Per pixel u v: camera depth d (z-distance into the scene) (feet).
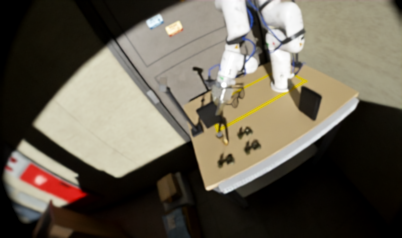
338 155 2.842
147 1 1.779
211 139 2.011
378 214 1.648
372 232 1.504
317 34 1.969
